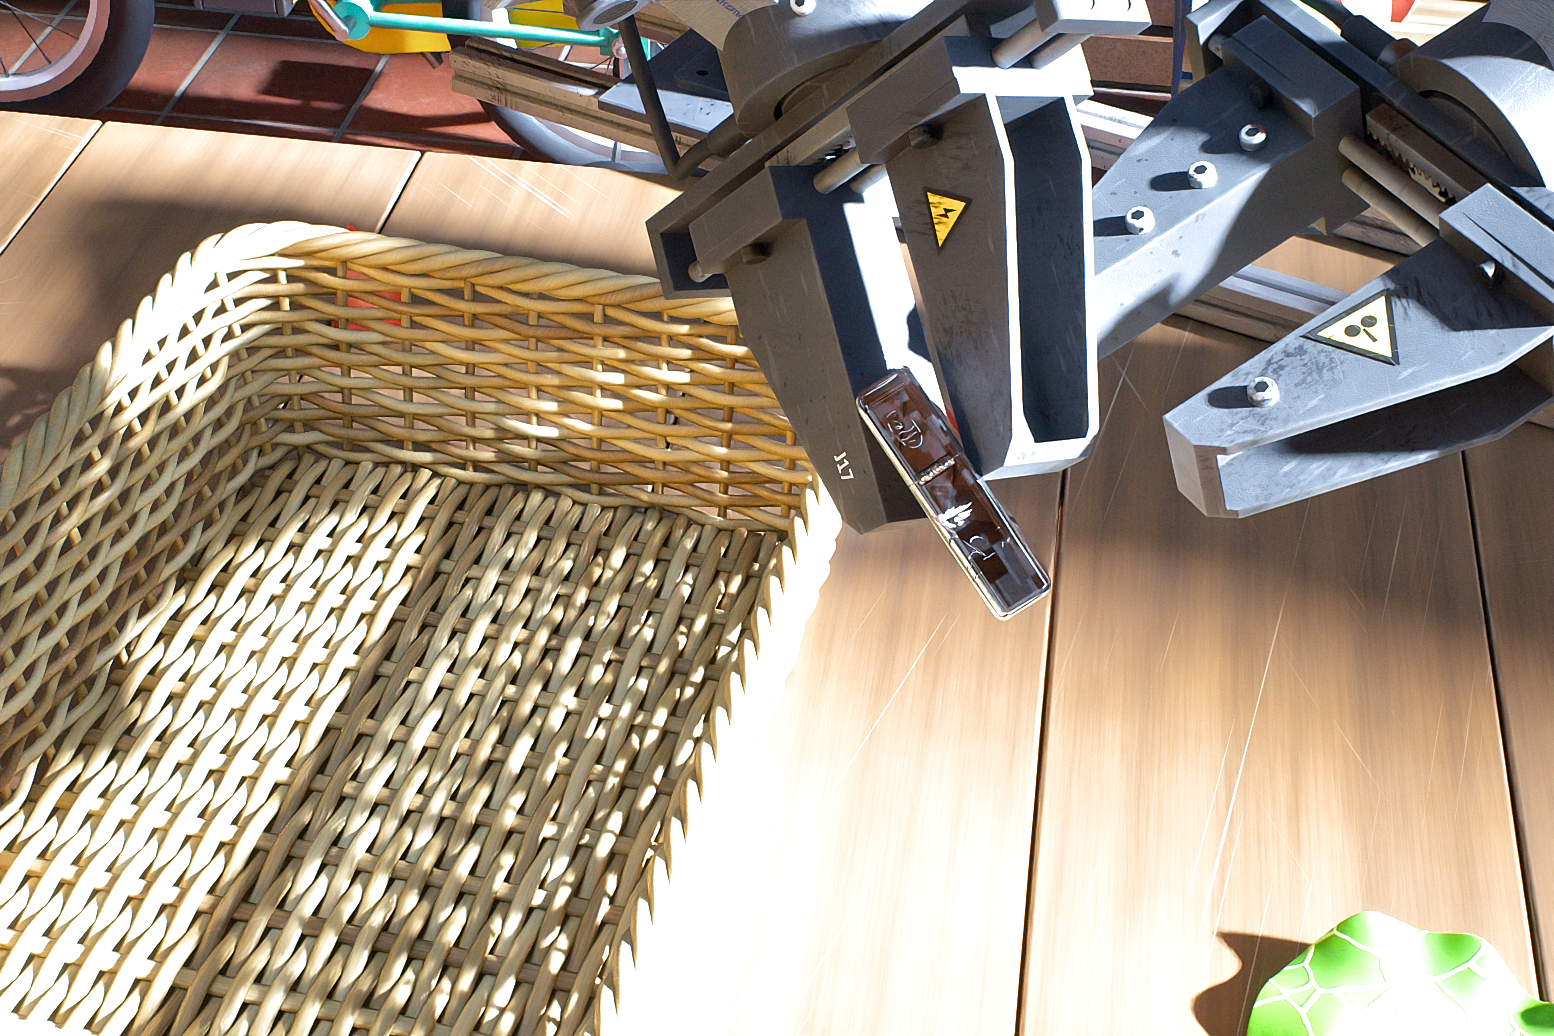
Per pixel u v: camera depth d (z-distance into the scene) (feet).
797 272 1.695
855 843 2.203
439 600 2.448
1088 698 2.370
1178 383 2.816
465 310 2.494
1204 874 2.181
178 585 2.482
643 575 2.479
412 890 2.114
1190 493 1.595
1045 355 1.597
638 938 1.723
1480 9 1.658
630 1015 1.674
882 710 2.349
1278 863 2.195
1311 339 1.558
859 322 1.680
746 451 2.495
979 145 1.526
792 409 1.717
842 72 1.627
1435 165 1.626
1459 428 1.571
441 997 2.019
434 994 2.022
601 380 2.492
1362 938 2.048
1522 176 1.592
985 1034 2.027
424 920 2.090
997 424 1.538
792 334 1.707
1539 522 2.614
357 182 3.152
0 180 3.135
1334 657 2.427
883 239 1.718
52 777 2.230
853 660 2.408
